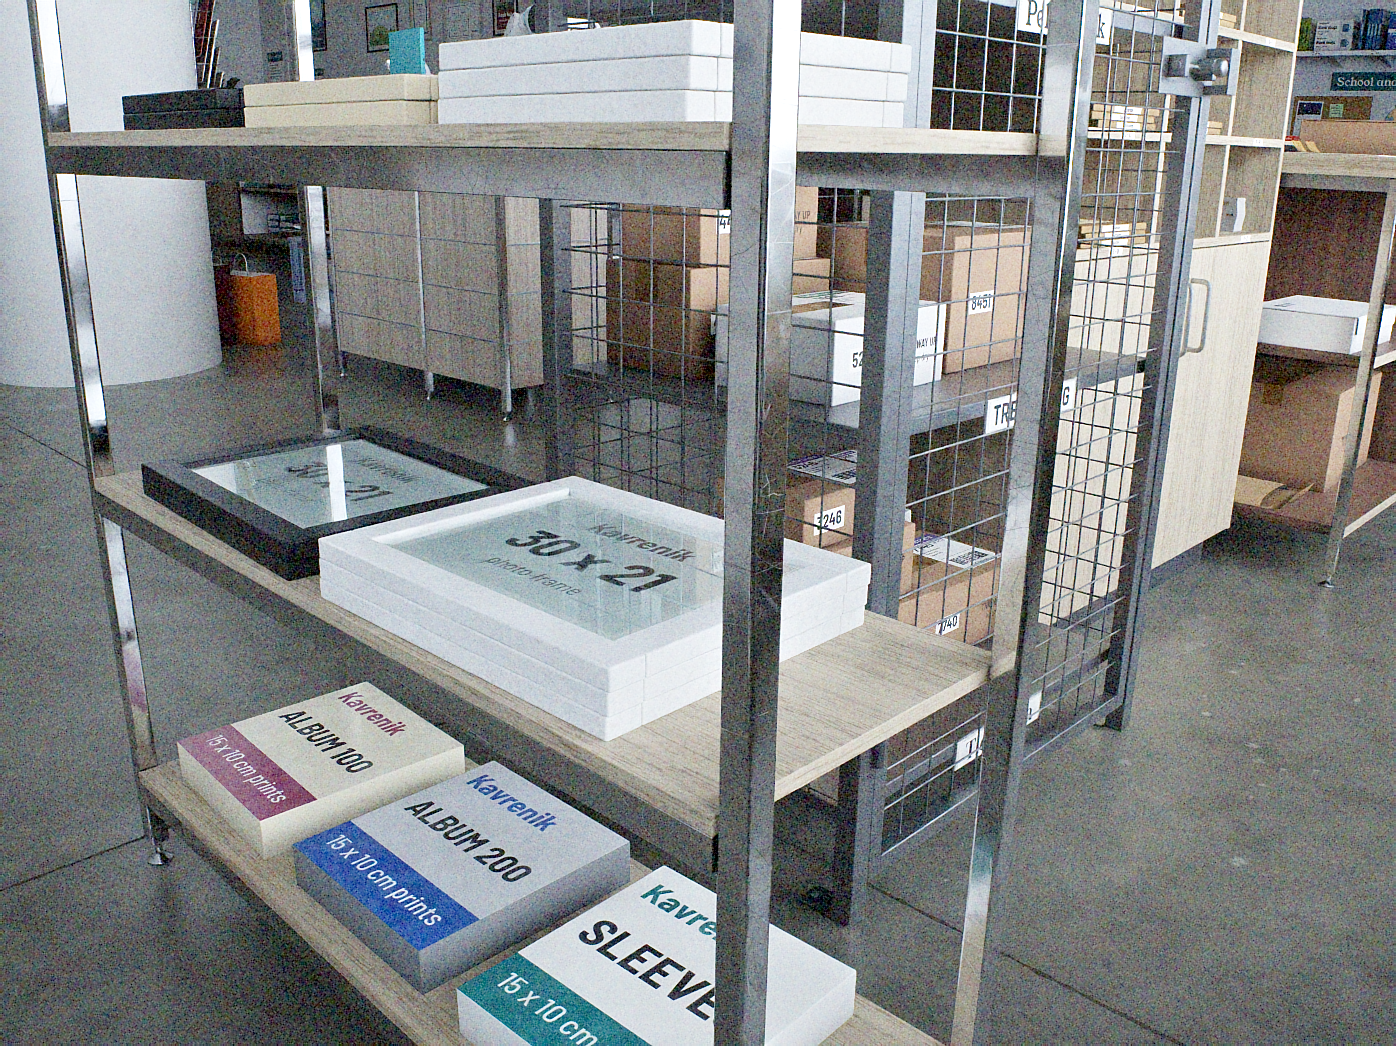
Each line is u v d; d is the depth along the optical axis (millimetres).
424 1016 1055
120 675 1424
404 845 1227
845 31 1593
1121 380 2056
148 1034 1211
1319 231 3066
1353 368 3021
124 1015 1237
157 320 4501
